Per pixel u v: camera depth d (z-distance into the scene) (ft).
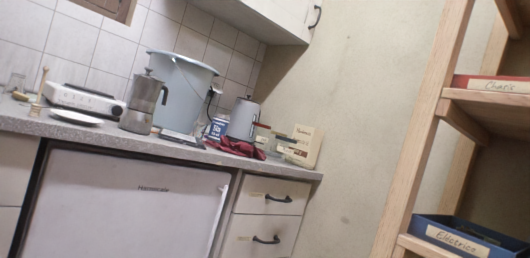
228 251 3.511
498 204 2.817
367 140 3.875
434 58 2.204
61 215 2.362
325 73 4.561
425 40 3.594
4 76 3.412
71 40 3.738
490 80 2.067
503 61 2.959
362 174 3.833
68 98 2.934
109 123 2.996
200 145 3.096
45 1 3.509
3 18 3.315
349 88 4.214
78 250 2.492
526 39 2.910
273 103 5.230
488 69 2.949
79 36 3.782
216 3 4.245
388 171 3.607
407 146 2.220
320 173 4.188
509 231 2.725
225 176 3.297
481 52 3.157
